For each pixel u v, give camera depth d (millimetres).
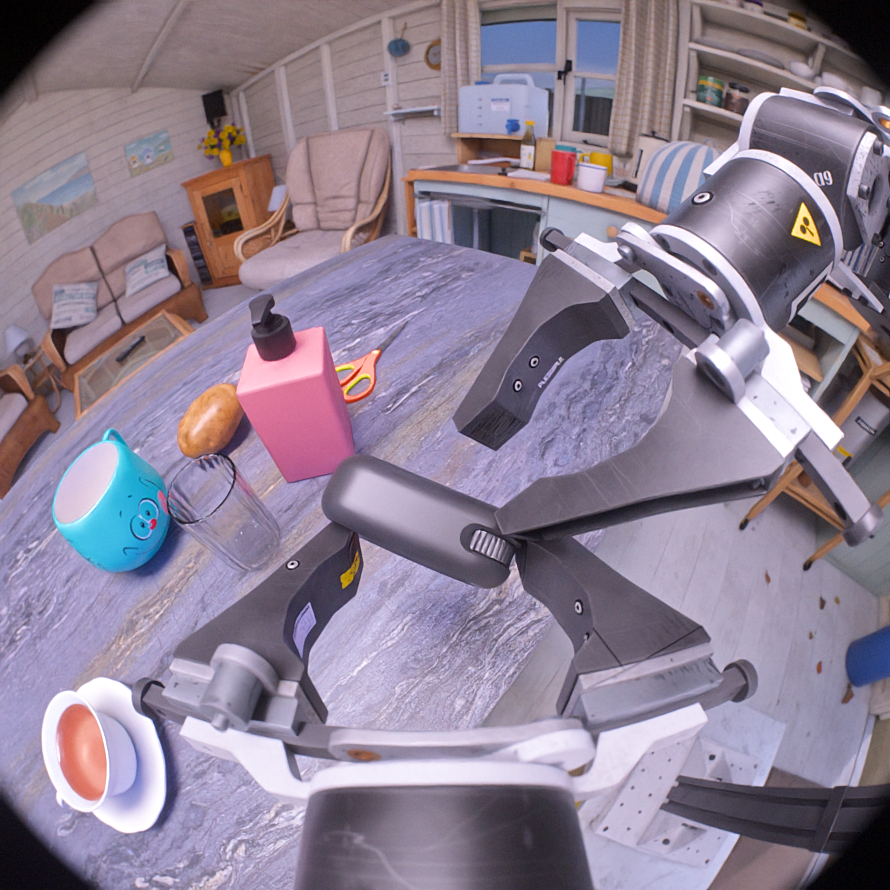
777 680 669
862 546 718
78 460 238
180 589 267
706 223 73
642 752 54
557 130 1084
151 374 507
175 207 2149
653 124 823
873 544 673
